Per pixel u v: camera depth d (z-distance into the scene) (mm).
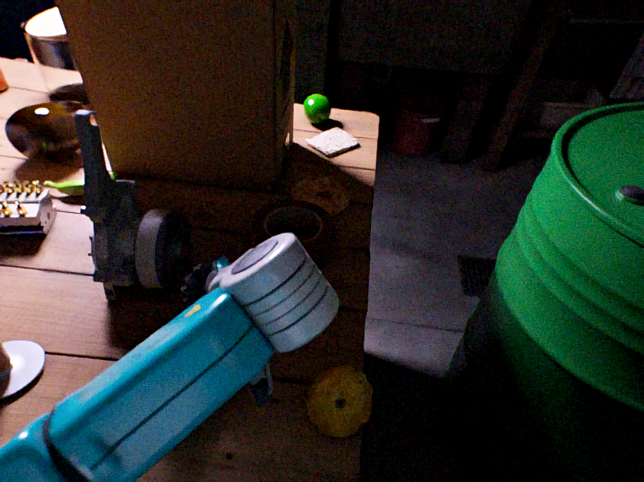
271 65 625
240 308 276
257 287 268
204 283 425
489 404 1120
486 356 1111
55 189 735
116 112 703
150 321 559
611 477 978
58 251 637
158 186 760
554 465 1033
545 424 1001
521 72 2147
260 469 443
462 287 1828
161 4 596
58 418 247
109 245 544
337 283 625
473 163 2544
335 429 427
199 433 464
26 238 651
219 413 479
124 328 550
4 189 664
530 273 923
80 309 567
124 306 574
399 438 1366
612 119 997
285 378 513
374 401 1444
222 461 446
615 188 807
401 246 1990
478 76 2210
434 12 2006
